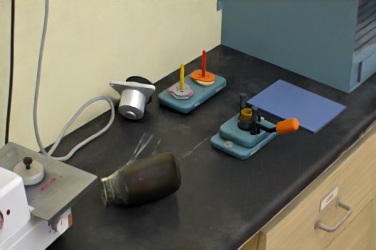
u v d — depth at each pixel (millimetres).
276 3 1872
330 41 1813
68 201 1294
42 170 1340
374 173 1943
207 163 1579
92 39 1637
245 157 1591
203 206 1467
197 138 1652
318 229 1760
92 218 1428
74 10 1574
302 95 1800
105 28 1659
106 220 1425
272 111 1739
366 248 2034
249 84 1843
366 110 1764
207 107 1754
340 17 1780
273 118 1725
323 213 1759
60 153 1592
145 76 1805
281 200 1500
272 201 1487
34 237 1296
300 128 1695
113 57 1703
